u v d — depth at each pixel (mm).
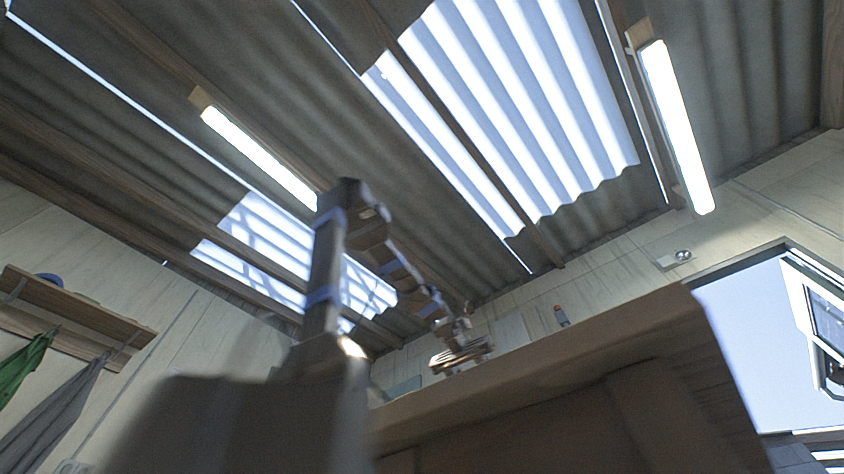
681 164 1912
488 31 1798
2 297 1786
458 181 2421
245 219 2546
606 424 299
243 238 2661
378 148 2214
